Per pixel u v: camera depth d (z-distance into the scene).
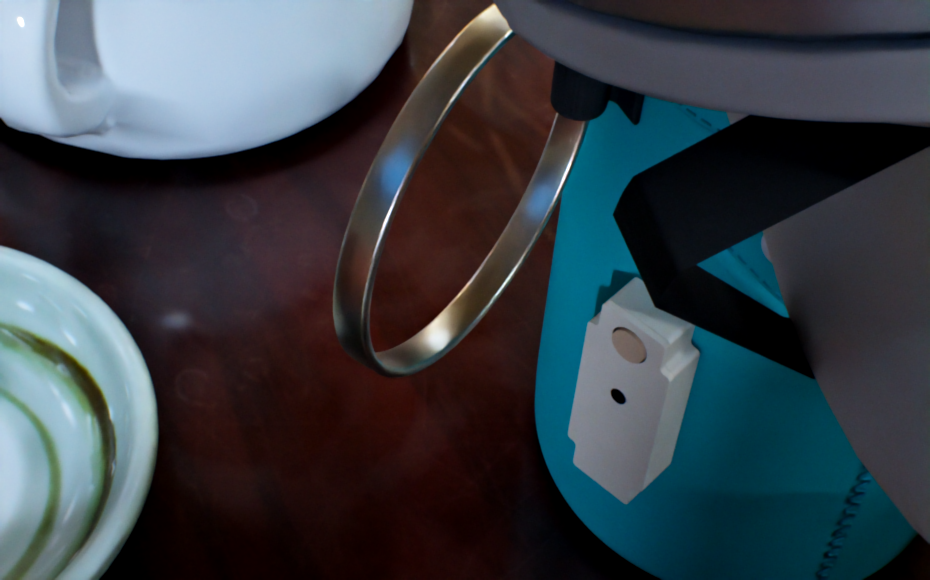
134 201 0.365
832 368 0.114
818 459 0.267
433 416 0.333
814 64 0.075
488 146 0.381
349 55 0.364
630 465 0.272
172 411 0.330
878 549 0.298
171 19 0.337
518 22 0.093
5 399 0.319
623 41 0.083
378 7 0.365
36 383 0.320
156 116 0.352
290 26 0.348
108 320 0.313
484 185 0.374
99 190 0.366
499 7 0.095
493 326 0.348
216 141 0.360
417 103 0.196
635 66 0.083
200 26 0.339
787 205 0.079
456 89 0.196
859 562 0.298
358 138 0.381
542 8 0.088
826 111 0.076
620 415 0.266
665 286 0.082
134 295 0.348
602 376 0.263
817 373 0.121
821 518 0.281
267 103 0.358
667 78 0.082
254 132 0.363
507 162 0.379
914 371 0.100
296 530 0.314
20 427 0.315
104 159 0.372
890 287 0.097
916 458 0.107
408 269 0.357
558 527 0.318
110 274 0.351
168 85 0.347
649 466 0.269
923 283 0.093
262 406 0.332
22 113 0.316
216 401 0.332
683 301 0.093
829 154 0.079
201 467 0.322
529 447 0.329
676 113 0.229
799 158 0.079
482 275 0.245
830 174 0.078
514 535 0.316
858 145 0.078
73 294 0.317
